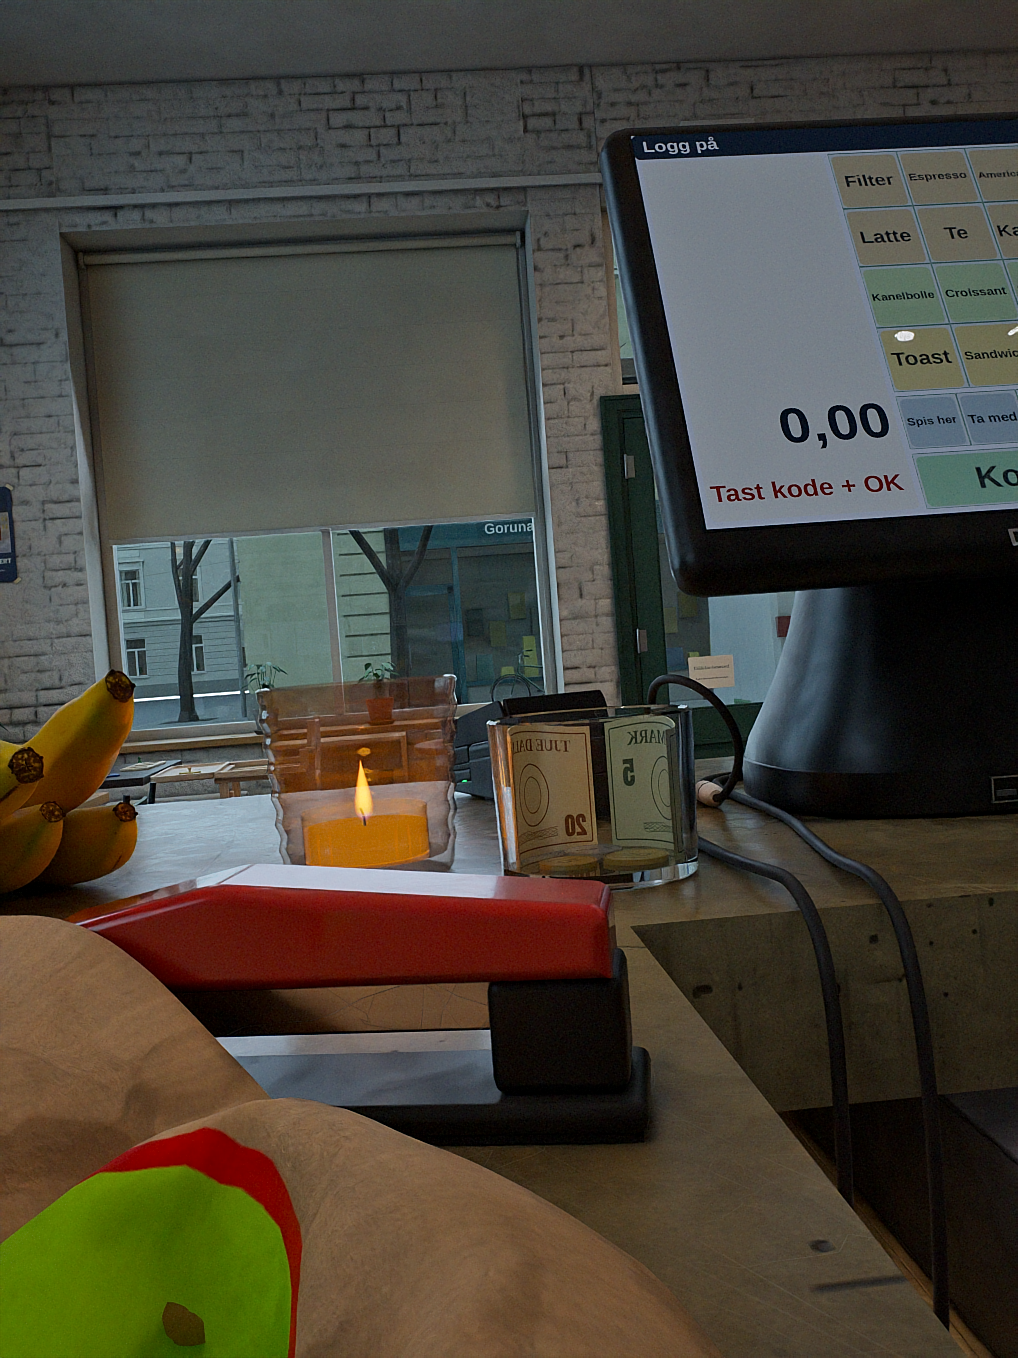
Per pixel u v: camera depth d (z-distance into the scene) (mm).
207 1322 151
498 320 5441
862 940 401
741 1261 179
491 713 756
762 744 646
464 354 5433
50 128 5042
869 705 581
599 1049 227
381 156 5148
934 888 416
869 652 590
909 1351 153
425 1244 128
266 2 4527
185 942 236
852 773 577
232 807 826
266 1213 153
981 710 564
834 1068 376
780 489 516
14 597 5065
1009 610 577
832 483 518
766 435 527
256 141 5107
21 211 5035
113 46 4759
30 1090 190
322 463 5390
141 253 5279
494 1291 119
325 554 5424
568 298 5220
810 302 559
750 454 523
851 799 578
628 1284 136
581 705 765
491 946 228
